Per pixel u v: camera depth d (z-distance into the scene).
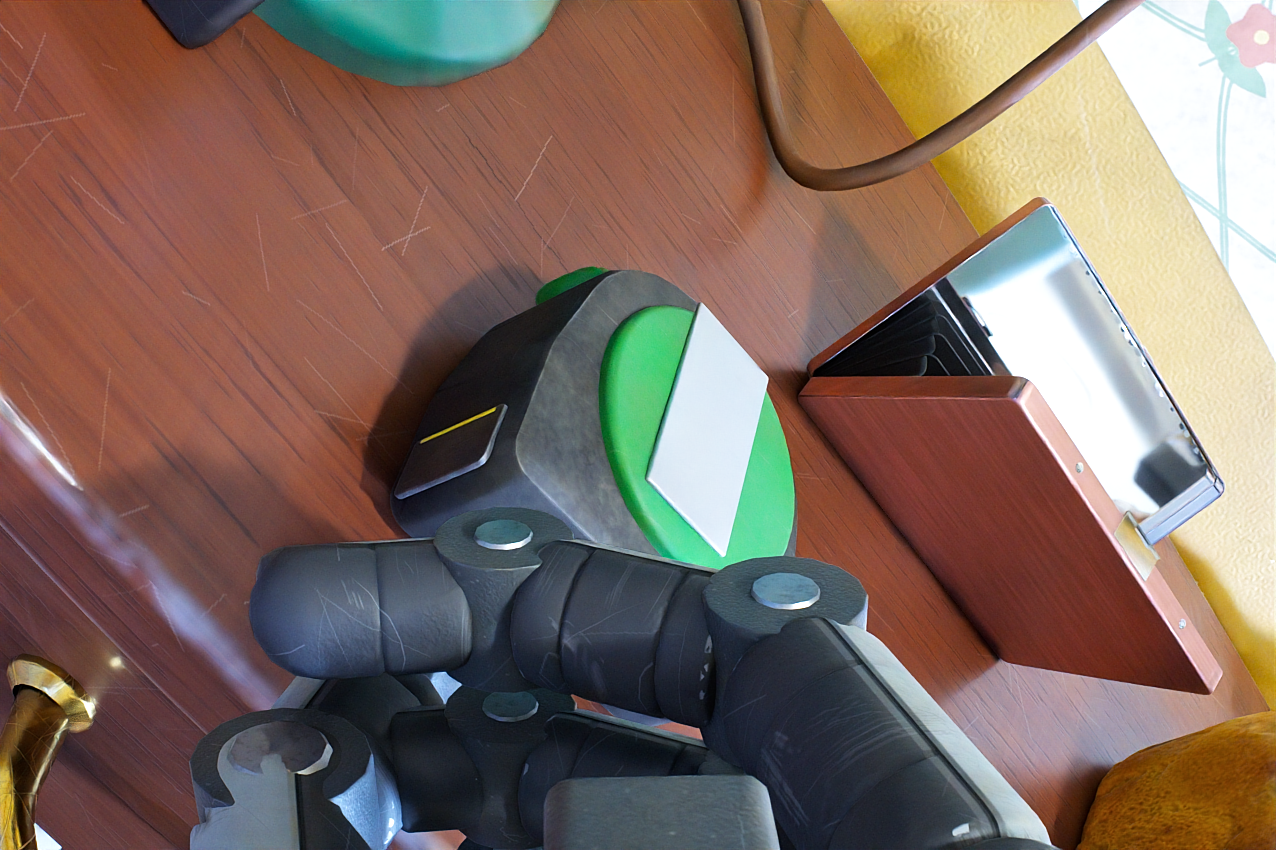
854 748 0.137
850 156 0.461
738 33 0.431
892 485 0.388
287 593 0.168
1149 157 0.503
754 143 0.416
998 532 0.372
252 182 0.265
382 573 0.170
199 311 0.246
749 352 0.377
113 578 0.222
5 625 0.280
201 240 0.251
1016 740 0.419
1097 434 0.414
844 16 0.504
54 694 0.281
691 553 0.264
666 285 0.292
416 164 0.302
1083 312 0.399
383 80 0.301
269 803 0.157
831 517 0.380
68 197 0.231
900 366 0.369
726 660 0.159
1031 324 0.398
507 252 0.316
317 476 0.254
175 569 0.224
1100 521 0.340
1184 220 0.513
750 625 0.157
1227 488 0.574
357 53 0.288
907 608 0.395
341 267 0.276
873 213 0.459
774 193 0.415
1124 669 0.385
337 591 0.168
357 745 0.170
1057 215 0.385
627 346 0.270
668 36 0.399
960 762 0.134
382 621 0.169
